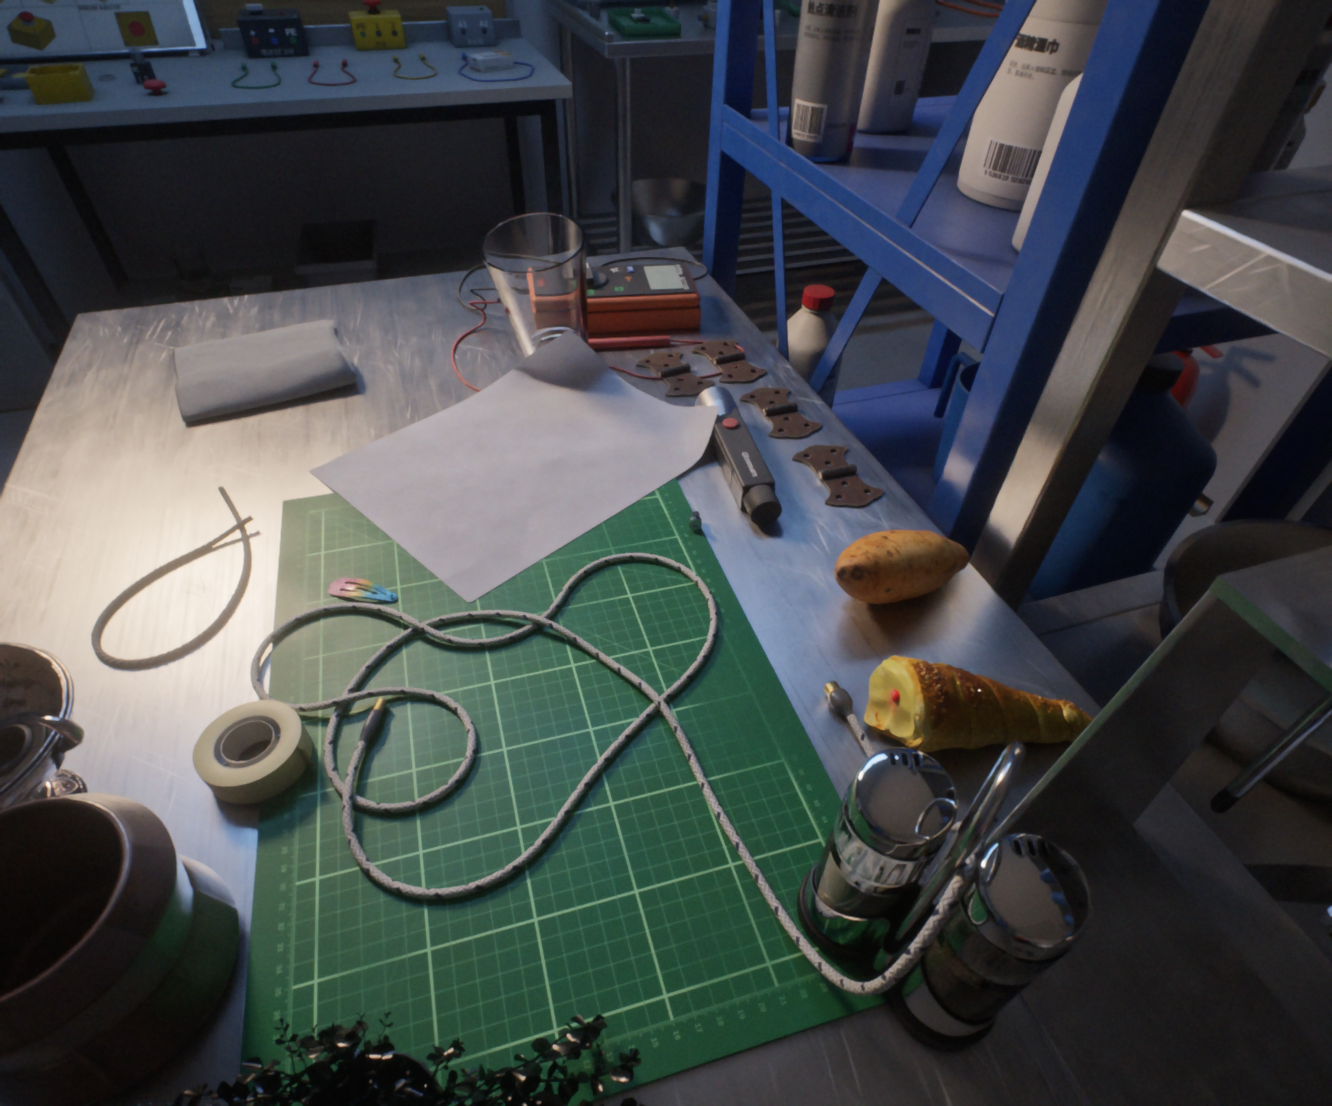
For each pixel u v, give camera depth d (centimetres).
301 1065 32.3
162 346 75.9
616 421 67.8
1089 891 26.1
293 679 46.7
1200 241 37.0
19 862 33.1
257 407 68.4
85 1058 29.5
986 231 61.7
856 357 239.0
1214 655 27.5
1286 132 52.6
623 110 172.6
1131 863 39.0
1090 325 44.0
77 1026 27.7
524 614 49.6
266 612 50.9
